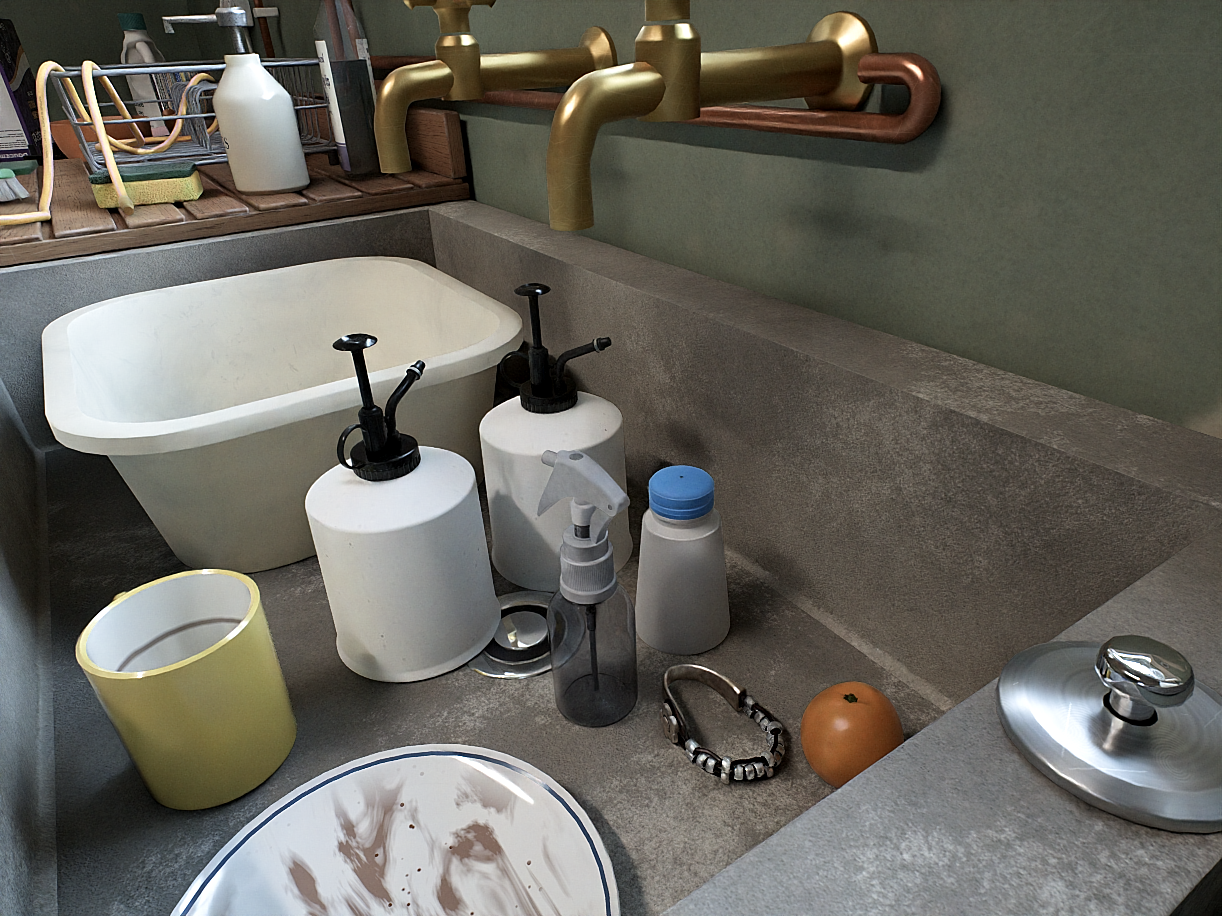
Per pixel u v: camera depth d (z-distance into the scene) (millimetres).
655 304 565
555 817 365
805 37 469
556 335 710
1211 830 180
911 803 191
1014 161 388
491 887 348
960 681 425
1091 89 351
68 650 509
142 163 958
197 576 415
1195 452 332
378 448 438
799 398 467
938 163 421
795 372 464
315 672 480
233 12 797
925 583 426
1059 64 358
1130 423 357
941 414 386
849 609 483
